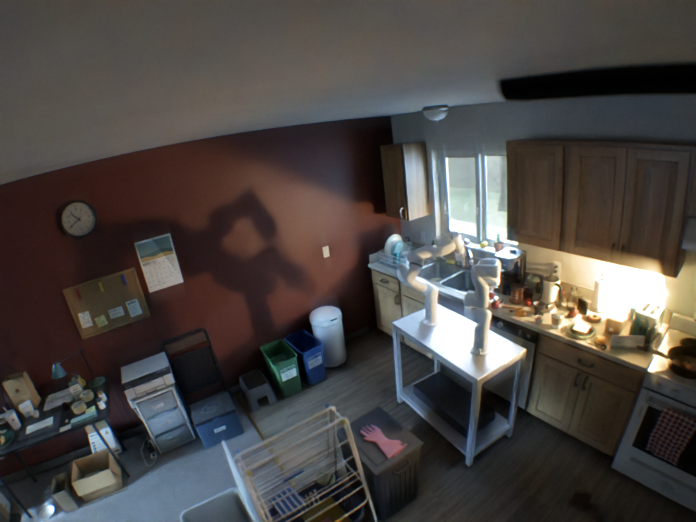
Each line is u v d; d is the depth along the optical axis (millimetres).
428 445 2529
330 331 3479
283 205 3279
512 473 2143
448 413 2500
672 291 1889
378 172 3798
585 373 2021
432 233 3744
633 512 1610
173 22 327
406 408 2948
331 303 3842
